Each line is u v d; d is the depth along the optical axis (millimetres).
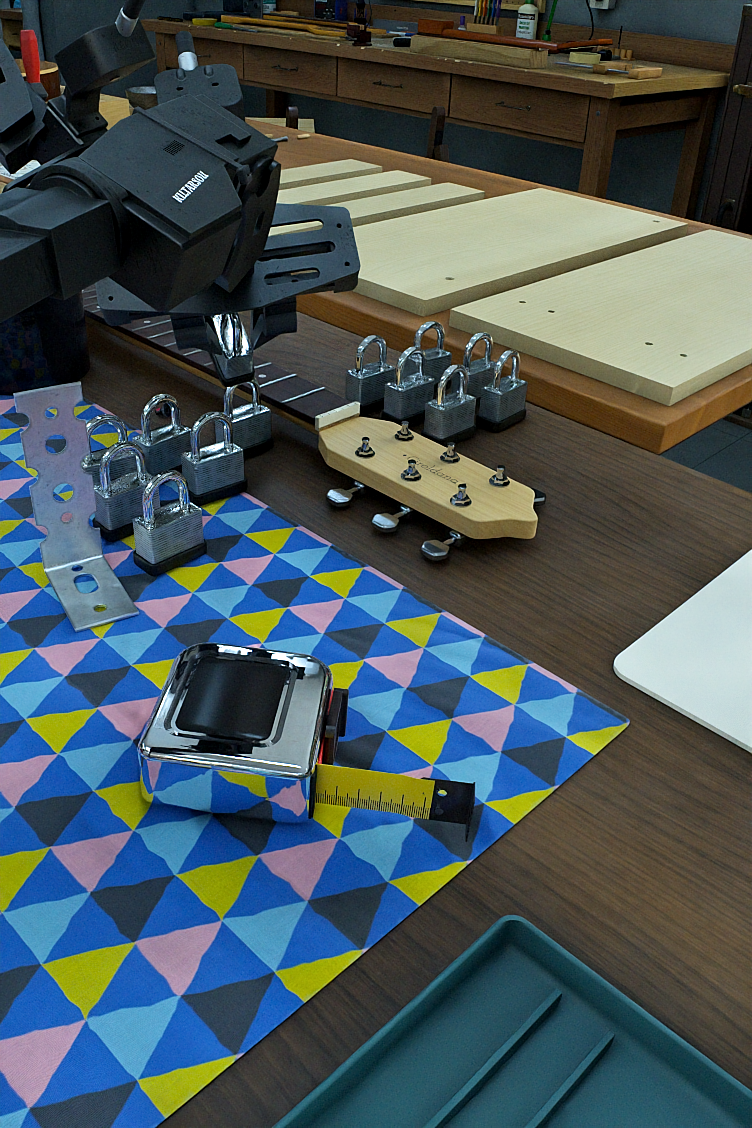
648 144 3180
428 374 834
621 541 654
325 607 577
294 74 3323
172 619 561
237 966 375
